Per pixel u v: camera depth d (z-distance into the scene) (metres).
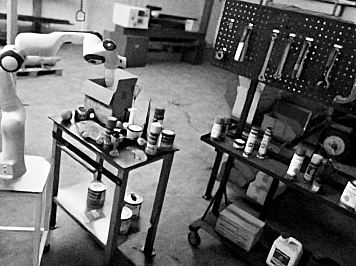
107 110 2.269
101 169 1.976
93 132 2.148
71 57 7.892
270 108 3.117
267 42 2.273
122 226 2.198
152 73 8.101
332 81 2.051
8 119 1.615
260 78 2.354
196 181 3.703
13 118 1.624
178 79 8.085
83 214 2.352
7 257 2.237
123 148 2.029
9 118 1.618
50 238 2.474
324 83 2.033
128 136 2.167
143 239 2.670
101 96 2.237
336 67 2.023
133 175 3.543
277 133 2.805
